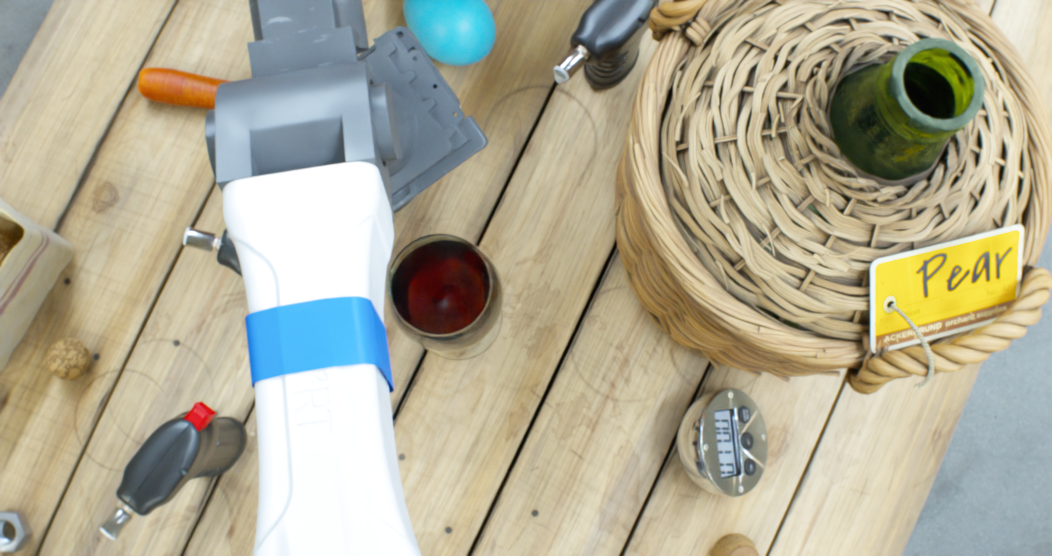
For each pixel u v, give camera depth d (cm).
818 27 56.5
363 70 47.0
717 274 58.1
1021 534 166.9
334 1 52.7
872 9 57.2
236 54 86.5
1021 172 58.8
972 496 167.6
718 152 56.8
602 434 83.0
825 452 83.0
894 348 56.8
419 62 63.7
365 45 55.1
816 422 83.3
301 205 44.2
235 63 86.5
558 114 86.2
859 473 82.8
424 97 64.0
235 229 44.1
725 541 80.8
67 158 85.3
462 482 82.5
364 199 44.4
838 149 52.8
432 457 82.7
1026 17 87.8
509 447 82.8
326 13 51.5
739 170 55.8
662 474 82.7
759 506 82.5
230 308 83.9
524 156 85.7
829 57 54.7
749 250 56.2
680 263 58.0
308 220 43.9
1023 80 59.5
